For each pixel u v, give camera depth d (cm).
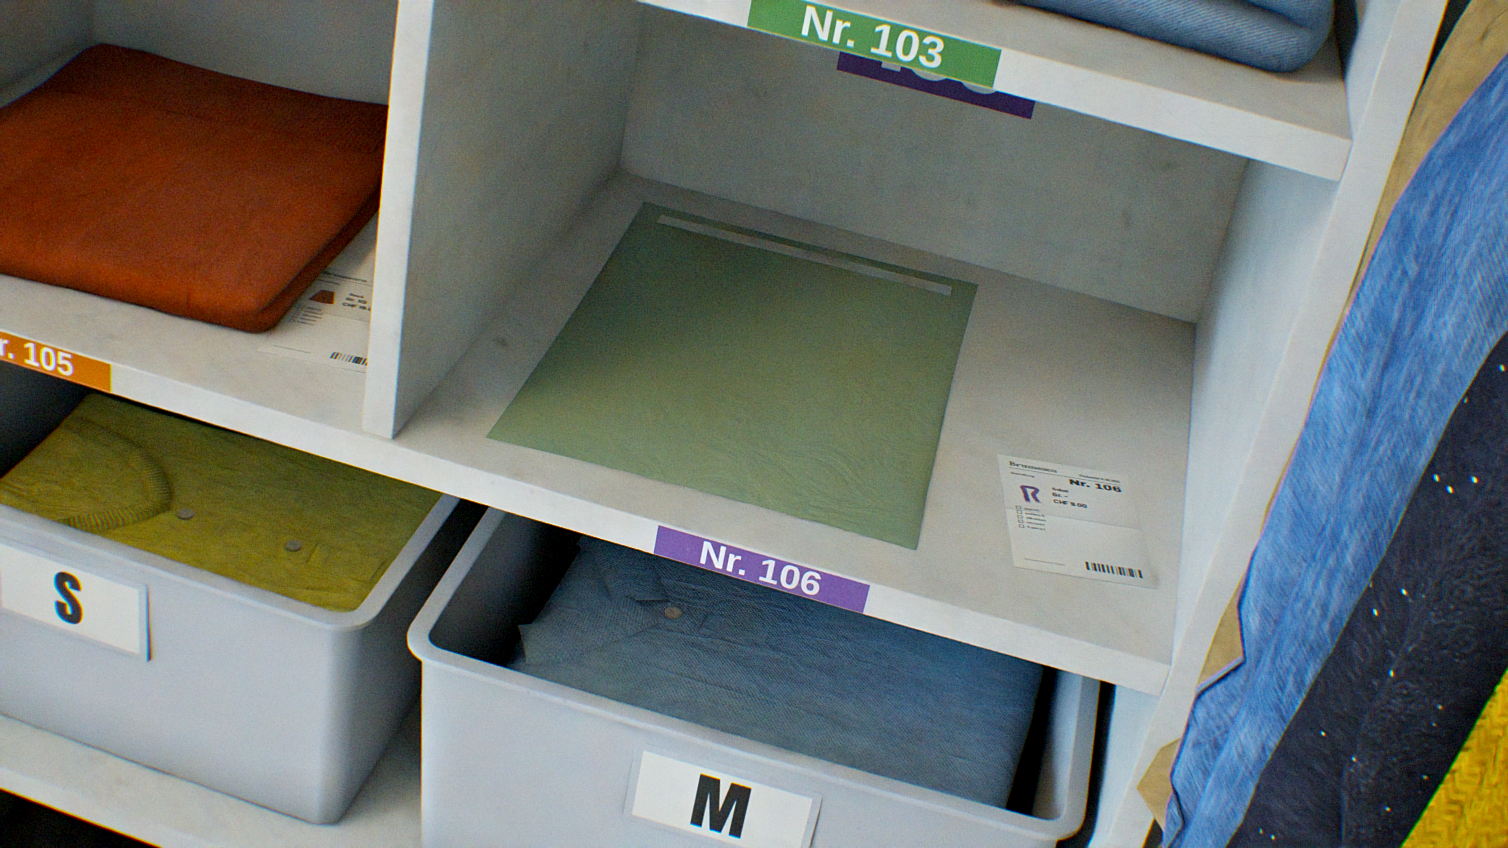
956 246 115.3
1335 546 56.1
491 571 106.9
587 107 106.3
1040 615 84.2
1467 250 51.6
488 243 94.3
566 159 104.9
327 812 104.8
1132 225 112.0
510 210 96.6
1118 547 90.2
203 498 117.9
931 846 94.6
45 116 105.0
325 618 96.1
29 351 89.7
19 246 92.5
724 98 114.4
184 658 101.1
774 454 91.7
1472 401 42.8
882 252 114.6
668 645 107.9
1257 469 77.2
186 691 102.4
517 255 100.3
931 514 90.0
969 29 72.8
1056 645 83.4
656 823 97.8
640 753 95.8
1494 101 51.6
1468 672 43.0
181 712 103.4
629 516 85.6
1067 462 96.5
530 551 115.2
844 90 112.4
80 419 123.5
